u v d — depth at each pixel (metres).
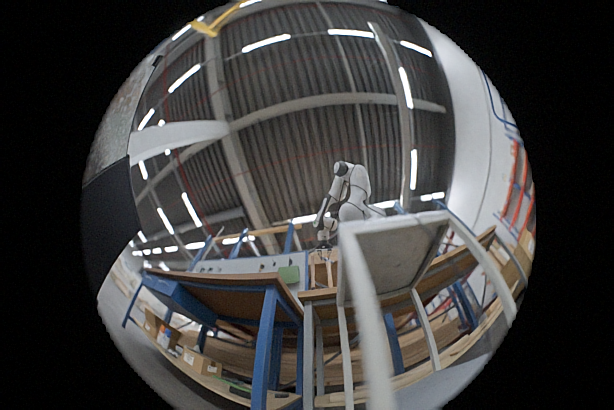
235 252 2.367
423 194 5.474
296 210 6.094
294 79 3.194
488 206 1.978
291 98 3.656
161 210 4.458
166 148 1.557
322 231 1.081
